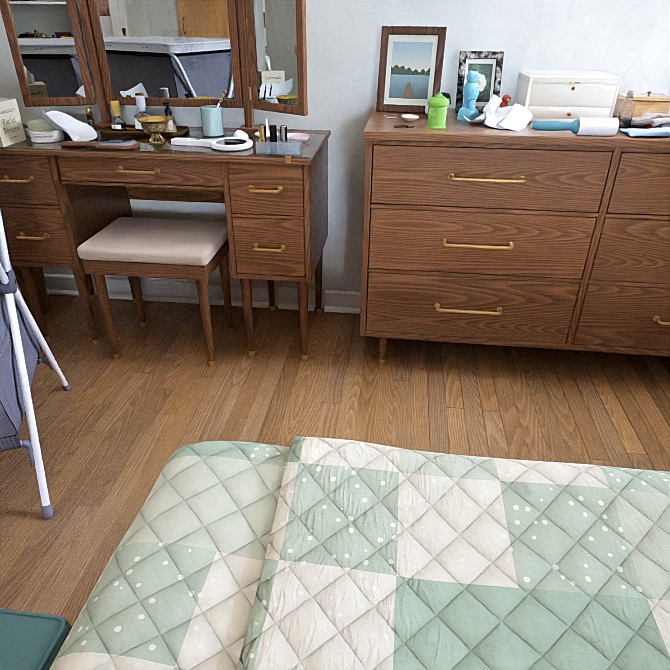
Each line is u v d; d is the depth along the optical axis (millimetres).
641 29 1767
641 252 1659
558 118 1691
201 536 634
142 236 1884
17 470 1557
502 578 589
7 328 1381
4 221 1880
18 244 1918
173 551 616
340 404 1830
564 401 1843
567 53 1824
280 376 1960
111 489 1498
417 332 1887
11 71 2068
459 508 657
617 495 666
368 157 1618
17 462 1585
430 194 1650
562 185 1591
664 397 1864
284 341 2165
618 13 1753
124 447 1641
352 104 1981
